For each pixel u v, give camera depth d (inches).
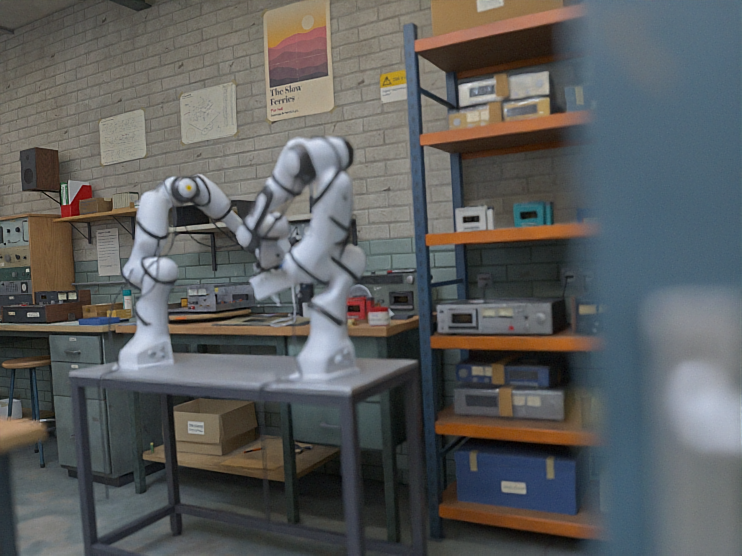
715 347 12.47
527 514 88.85
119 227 153.07
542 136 96.17
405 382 79.62
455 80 107.59
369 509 107.77
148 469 131.41
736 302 12.42
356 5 119.23
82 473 85.24
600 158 13.63
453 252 112.12
